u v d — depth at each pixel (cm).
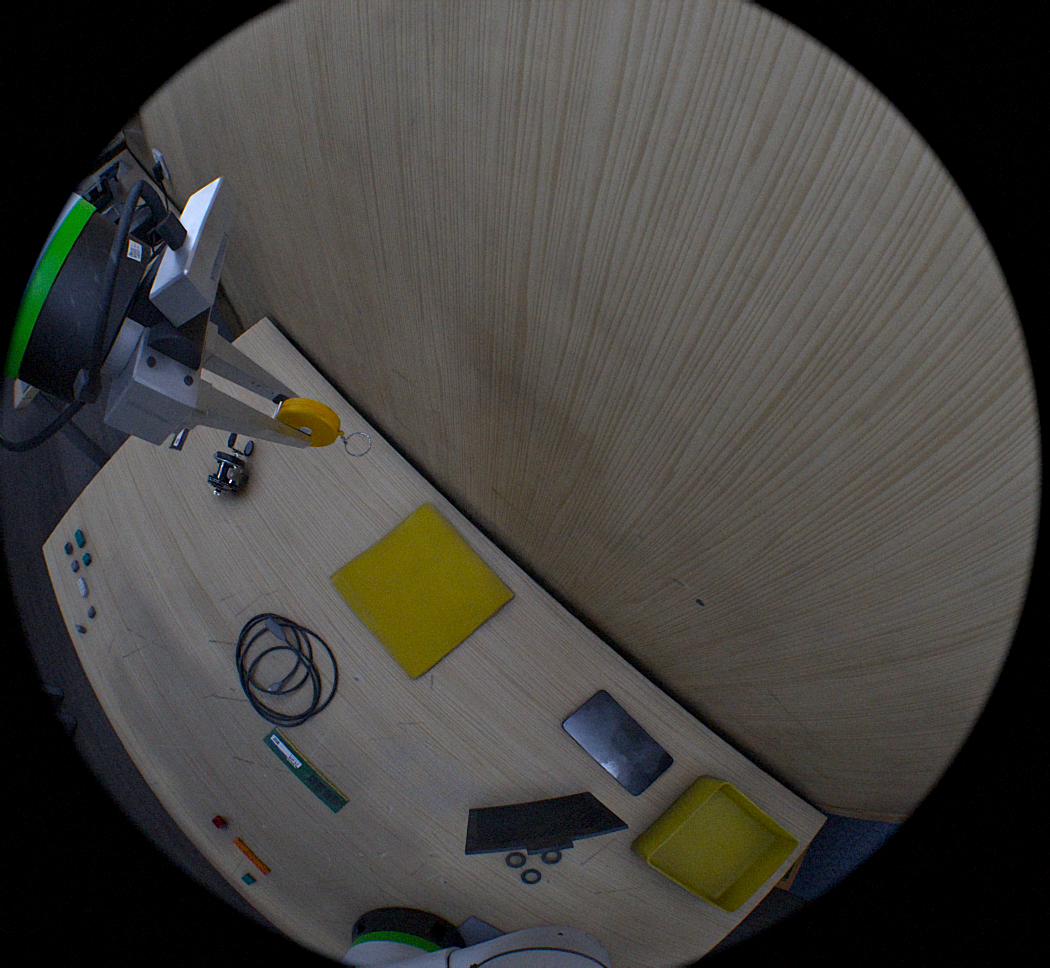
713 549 28.5
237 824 41.1
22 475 140.0
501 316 28.3
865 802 34.6
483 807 47.3
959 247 7.4
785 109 9.0
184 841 90.0
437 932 36.2
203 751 45.3
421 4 12.8
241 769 45.3
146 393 18.6
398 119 20.6
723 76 9.4
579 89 13.3
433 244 27.6
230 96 29.8
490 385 35.5
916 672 18.7
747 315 16.1
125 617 51.4
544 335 26.6
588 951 21.6
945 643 15.8
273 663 52.7
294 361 72.7
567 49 12.0
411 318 37.2
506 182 19.7
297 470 64.6
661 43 9.7
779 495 21.0
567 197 18.1
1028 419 7.8
